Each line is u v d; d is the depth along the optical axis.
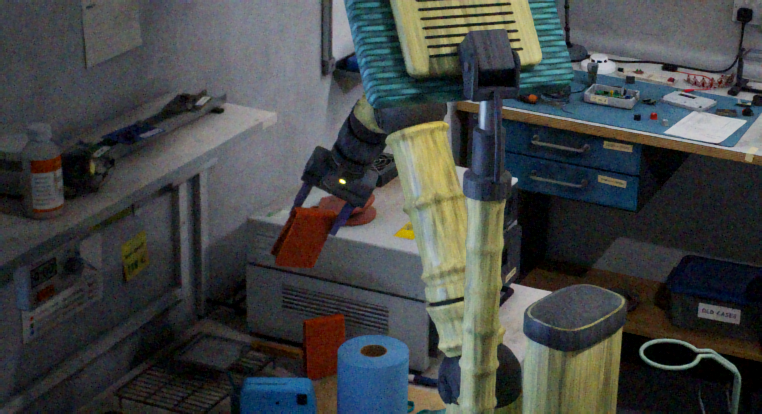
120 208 2.356
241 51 3.034
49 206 2.258
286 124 3.257
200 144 2.589
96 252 2.692
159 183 2.445
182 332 3.011
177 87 2.843
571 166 4.055
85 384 2.734
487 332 1.900
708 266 4.500
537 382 2.010
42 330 2.586
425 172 2.140
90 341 2.725
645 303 4.553
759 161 3.859
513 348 3.022
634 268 4.771
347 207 2.559
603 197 4.054
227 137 2.629
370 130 2.451
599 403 2.052
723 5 4.417
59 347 2.642
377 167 3.140
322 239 2.602
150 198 2.824
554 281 4.643
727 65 4.470
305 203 2.973
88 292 2.691
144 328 2.881
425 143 2.145
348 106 3.516
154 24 2.739
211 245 3.056
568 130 4.025
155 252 2.871
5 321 2.493
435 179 2.141
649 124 3.995
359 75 3.394
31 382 2.586
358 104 2.443
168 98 2.786
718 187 4.599
